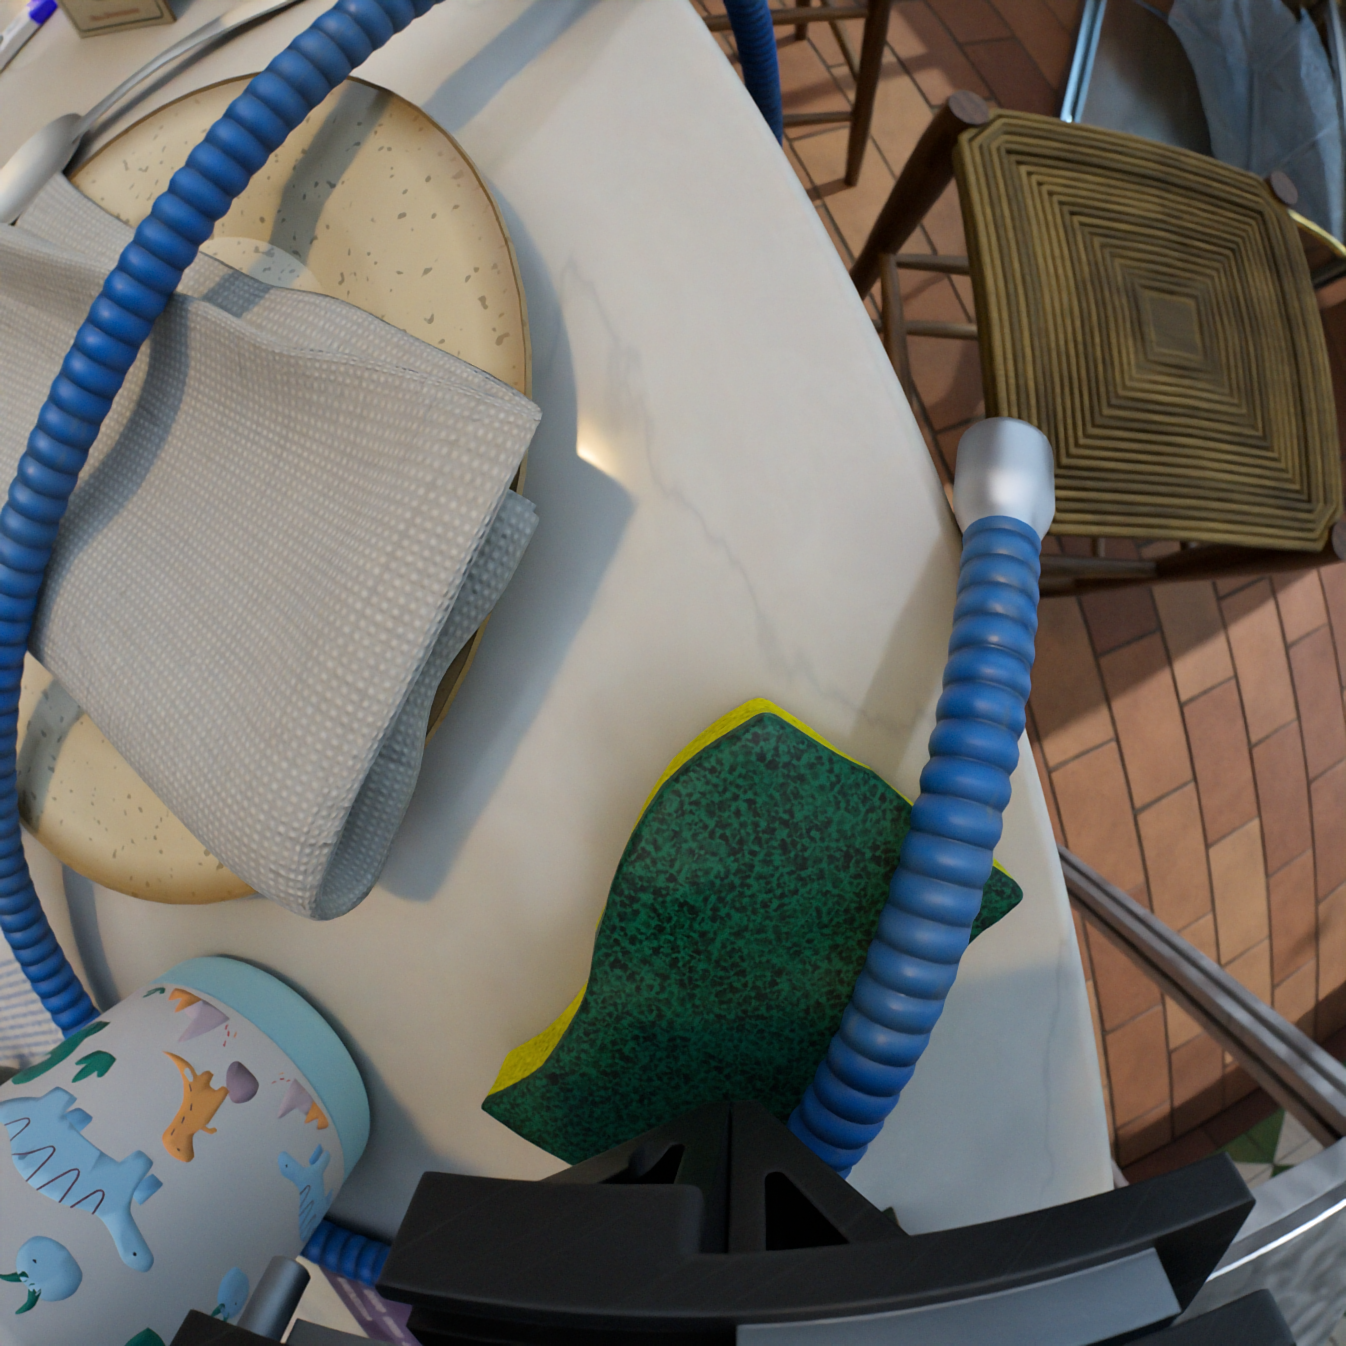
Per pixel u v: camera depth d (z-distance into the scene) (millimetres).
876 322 891
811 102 1036
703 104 135
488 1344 52
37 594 125
